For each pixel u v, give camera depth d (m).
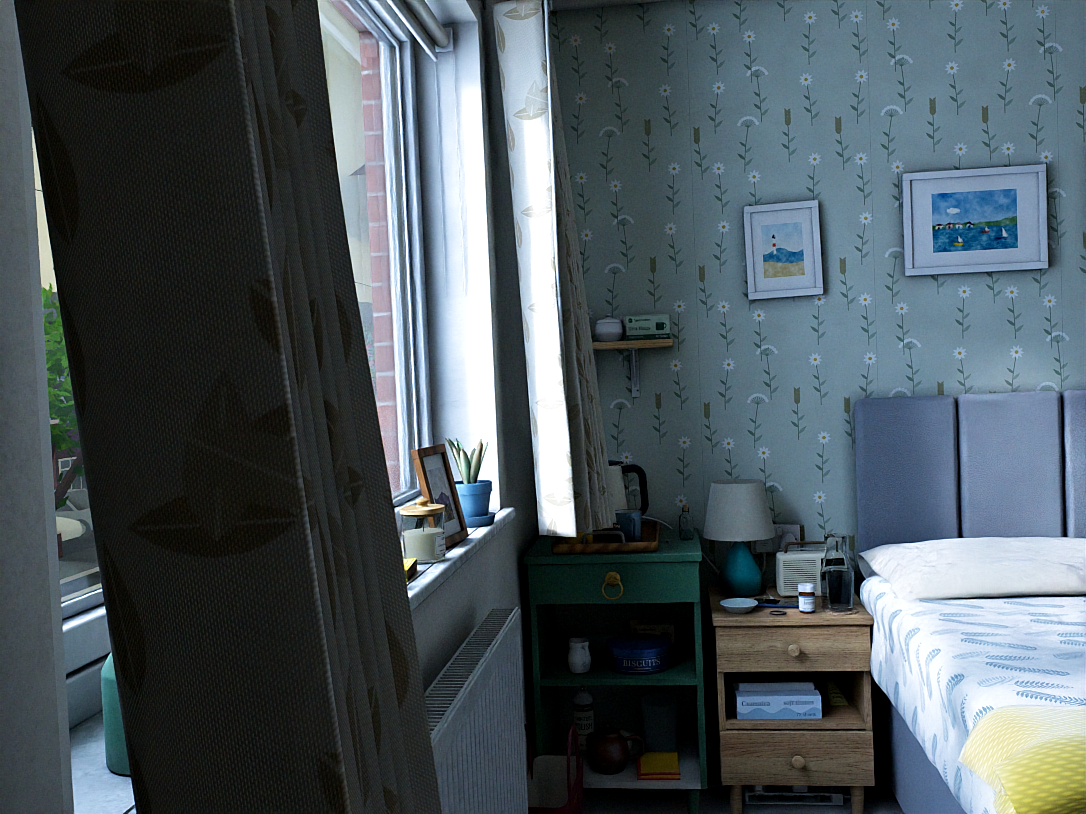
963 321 3.008
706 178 3.084
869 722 2.698
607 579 2.726
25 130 0.706
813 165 3.042
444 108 2.490
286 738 0.514
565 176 2.629
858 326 3.046
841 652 2.679
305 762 0.513
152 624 0.531
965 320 3.007
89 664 1.050
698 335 3.108
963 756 1.641
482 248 2.494
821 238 3.049
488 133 2.563
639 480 3.001
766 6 3.039
